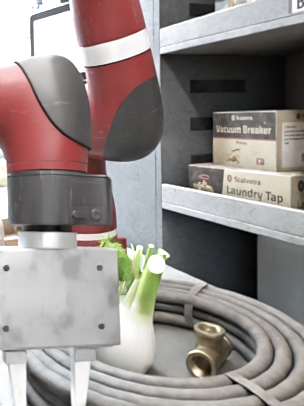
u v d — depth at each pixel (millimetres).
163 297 704
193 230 1051
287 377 486
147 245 1078
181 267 1045
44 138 439
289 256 881
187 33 917
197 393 451
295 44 920
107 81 697
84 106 458
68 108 444
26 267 433
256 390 446
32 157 439
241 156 904
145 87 694
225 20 824
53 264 437
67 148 439
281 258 898
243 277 1104
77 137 443
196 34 894
